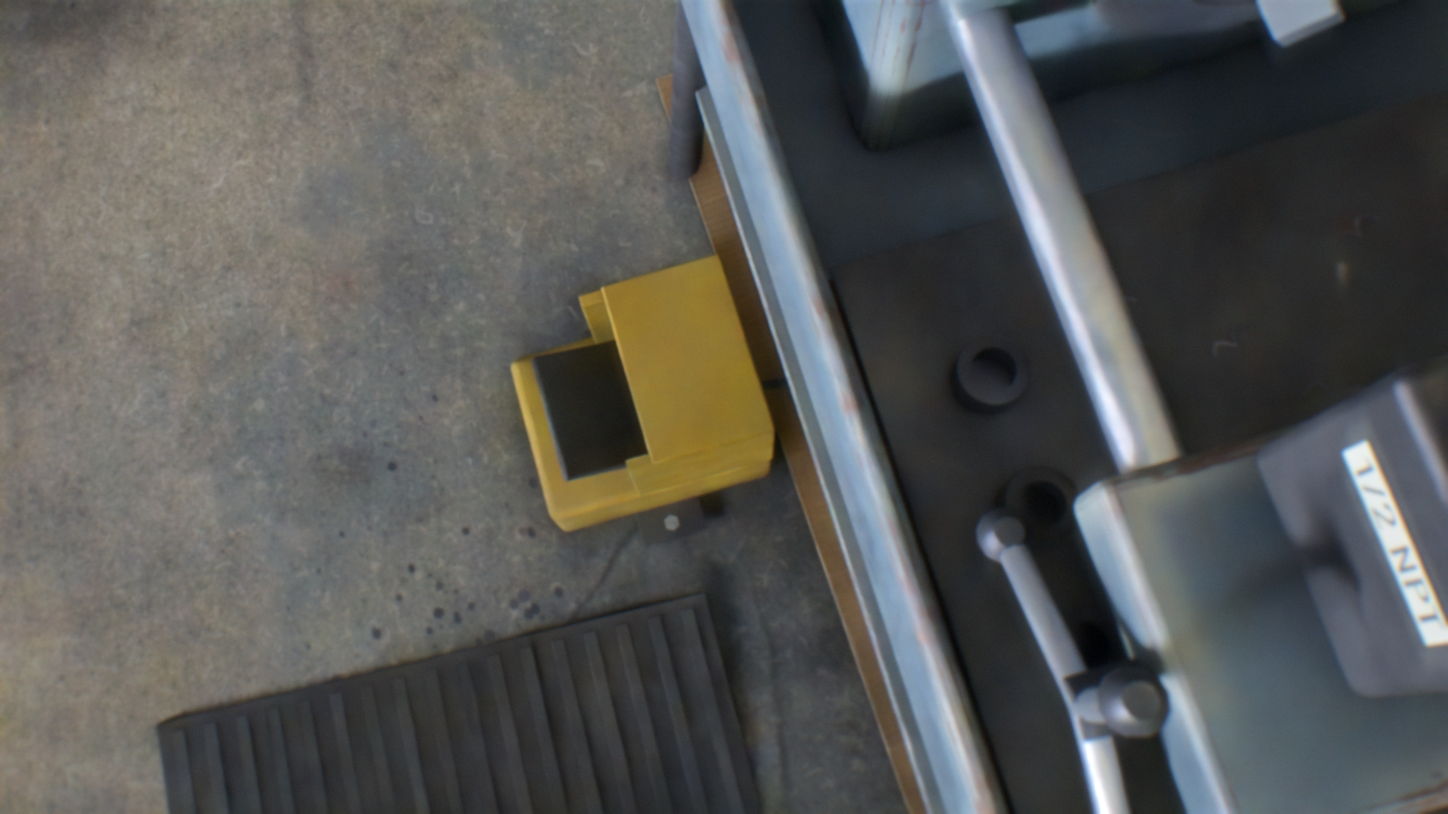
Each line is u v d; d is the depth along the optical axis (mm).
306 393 1633
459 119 1701
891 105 781
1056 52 768
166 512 1615
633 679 1502
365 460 1604
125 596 1595
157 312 1680
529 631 1533
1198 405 740
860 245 838
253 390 1641
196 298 1679
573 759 1490
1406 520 493
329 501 1596
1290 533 592
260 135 1726
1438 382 472
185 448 1632
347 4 1759
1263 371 741
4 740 1568
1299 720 581
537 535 1559
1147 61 814
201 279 1685
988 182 840
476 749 1502
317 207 1692
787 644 1499
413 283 1653
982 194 838
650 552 1540
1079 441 742
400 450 1602
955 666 679
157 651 1574
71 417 1658
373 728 1520
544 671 1517
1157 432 635
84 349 1679
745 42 777
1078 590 723
